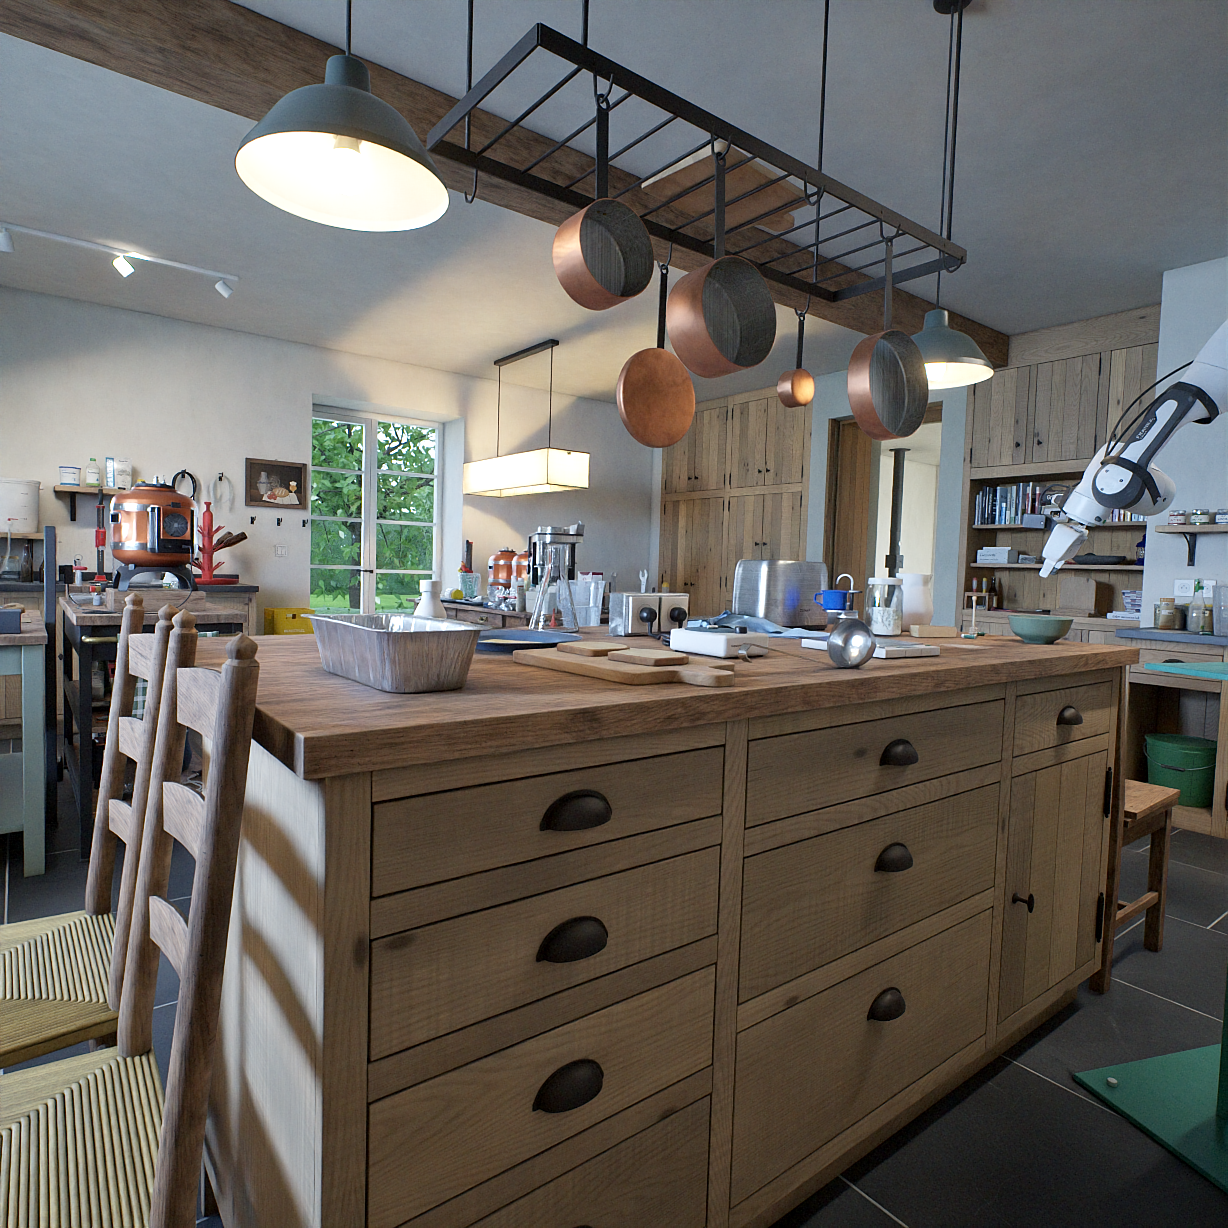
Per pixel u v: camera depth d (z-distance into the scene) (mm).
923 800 1393
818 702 1142
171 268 4270
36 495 4608
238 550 5517
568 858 917
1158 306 4343
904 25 2207
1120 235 3504
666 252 3357
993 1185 1376
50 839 2878
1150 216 3313
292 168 1200
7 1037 1004
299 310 4930
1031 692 1629
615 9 2179
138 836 1075
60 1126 846
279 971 874
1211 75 2383
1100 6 2111
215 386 5366
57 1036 1020
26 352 4726
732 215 1699
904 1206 1325
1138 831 2117
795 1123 1219
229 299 4759
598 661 1159
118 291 4675
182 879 2561
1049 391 4805
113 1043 1075
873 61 2366
